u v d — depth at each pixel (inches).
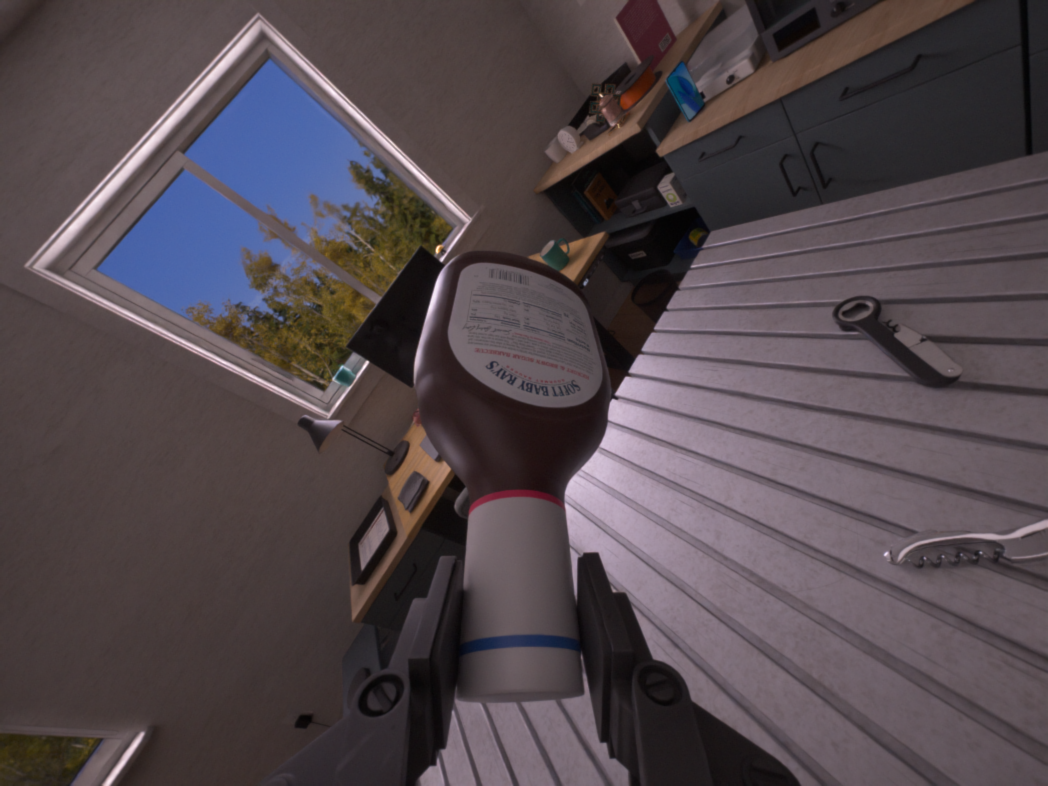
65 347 48.61
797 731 11.08
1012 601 9.62
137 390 52.64
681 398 21.08
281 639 67.33
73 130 45.95
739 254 24.05
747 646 13.00
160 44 48.28
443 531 58.68
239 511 60.98
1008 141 32.40
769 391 17.51
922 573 10.99
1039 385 11.35
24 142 44.28
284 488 63.60
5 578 49.40
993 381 12.14
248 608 63.94
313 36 55.62
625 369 76.60
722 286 24.07
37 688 52.67
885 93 34.15
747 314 20.93
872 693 10.45
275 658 67.37
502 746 17.89
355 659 66.07
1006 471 10.89
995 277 13.61
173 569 58.00
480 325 7.23
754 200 50.97
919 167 37.53
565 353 7.47
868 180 41.10
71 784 58.83
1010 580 9.82
